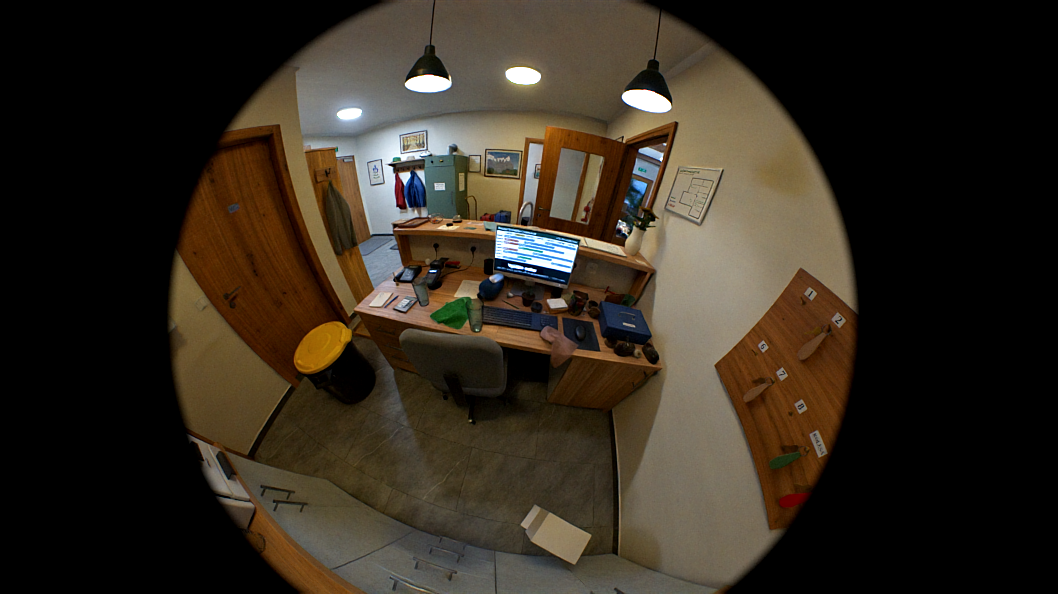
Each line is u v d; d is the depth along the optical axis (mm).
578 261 1274
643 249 1261
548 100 1639
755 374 339
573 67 824
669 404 765
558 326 1034
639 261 1131
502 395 1457
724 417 430
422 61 303
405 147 2577
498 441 1185
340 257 1538
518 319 1017
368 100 1172
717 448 408
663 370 883
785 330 250
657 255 1074
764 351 320
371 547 311
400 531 534
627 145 1419
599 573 376
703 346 629
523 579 361
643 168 3909
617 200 1877
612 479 988
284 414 914
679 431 637
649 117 937
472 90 1444
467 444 1145
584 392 1176
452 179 2571
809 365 157
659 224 1042
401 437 1098
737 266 464
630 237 1146
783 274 264
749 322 405
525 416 1342
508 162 2718
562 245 999
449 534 695
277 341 991
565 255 1029
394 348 1132
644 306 1195
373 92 1029
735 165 370
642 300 1231
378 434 1073
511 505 872
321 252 1274
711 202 566
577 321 1076
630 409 1105
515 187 3029
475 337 579
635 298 1261
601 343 965
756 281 377
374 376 1361
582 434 1250
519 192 3084
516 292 1215
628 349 886
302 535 169
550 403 1435
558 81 1116
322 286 1408
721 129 363
